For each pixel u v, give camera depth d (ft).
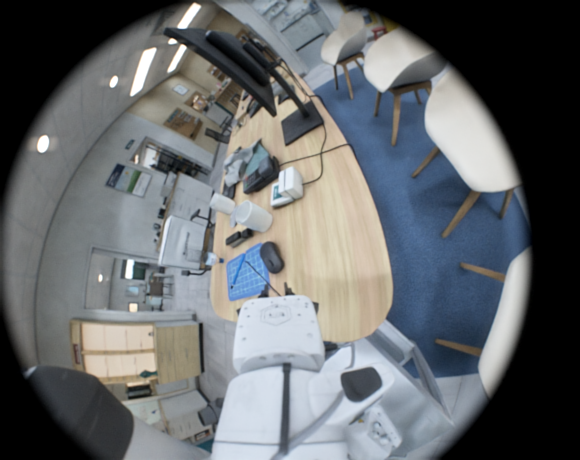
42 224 2.180
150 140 7.382
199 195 8.608
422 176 1.892
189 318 8.127
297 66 4.592
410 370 1.556
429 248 1.805
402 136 2.123
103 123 3.909
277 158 1.672
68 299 3.266
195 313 8.472
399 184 2.290
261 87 0.782
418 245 1.972
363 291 0.819
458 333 1.099
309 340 0.384
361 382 0.208
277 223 1.476
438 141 0.855
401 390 0.557
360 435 0.444
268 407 0.178
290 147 1.535
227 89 6.973
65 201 3.347
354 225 0.929
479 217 1.001
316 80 4.451
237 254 1.894
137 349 5.308
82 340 3.290
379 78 1.290
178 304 11.918
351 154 0.982
